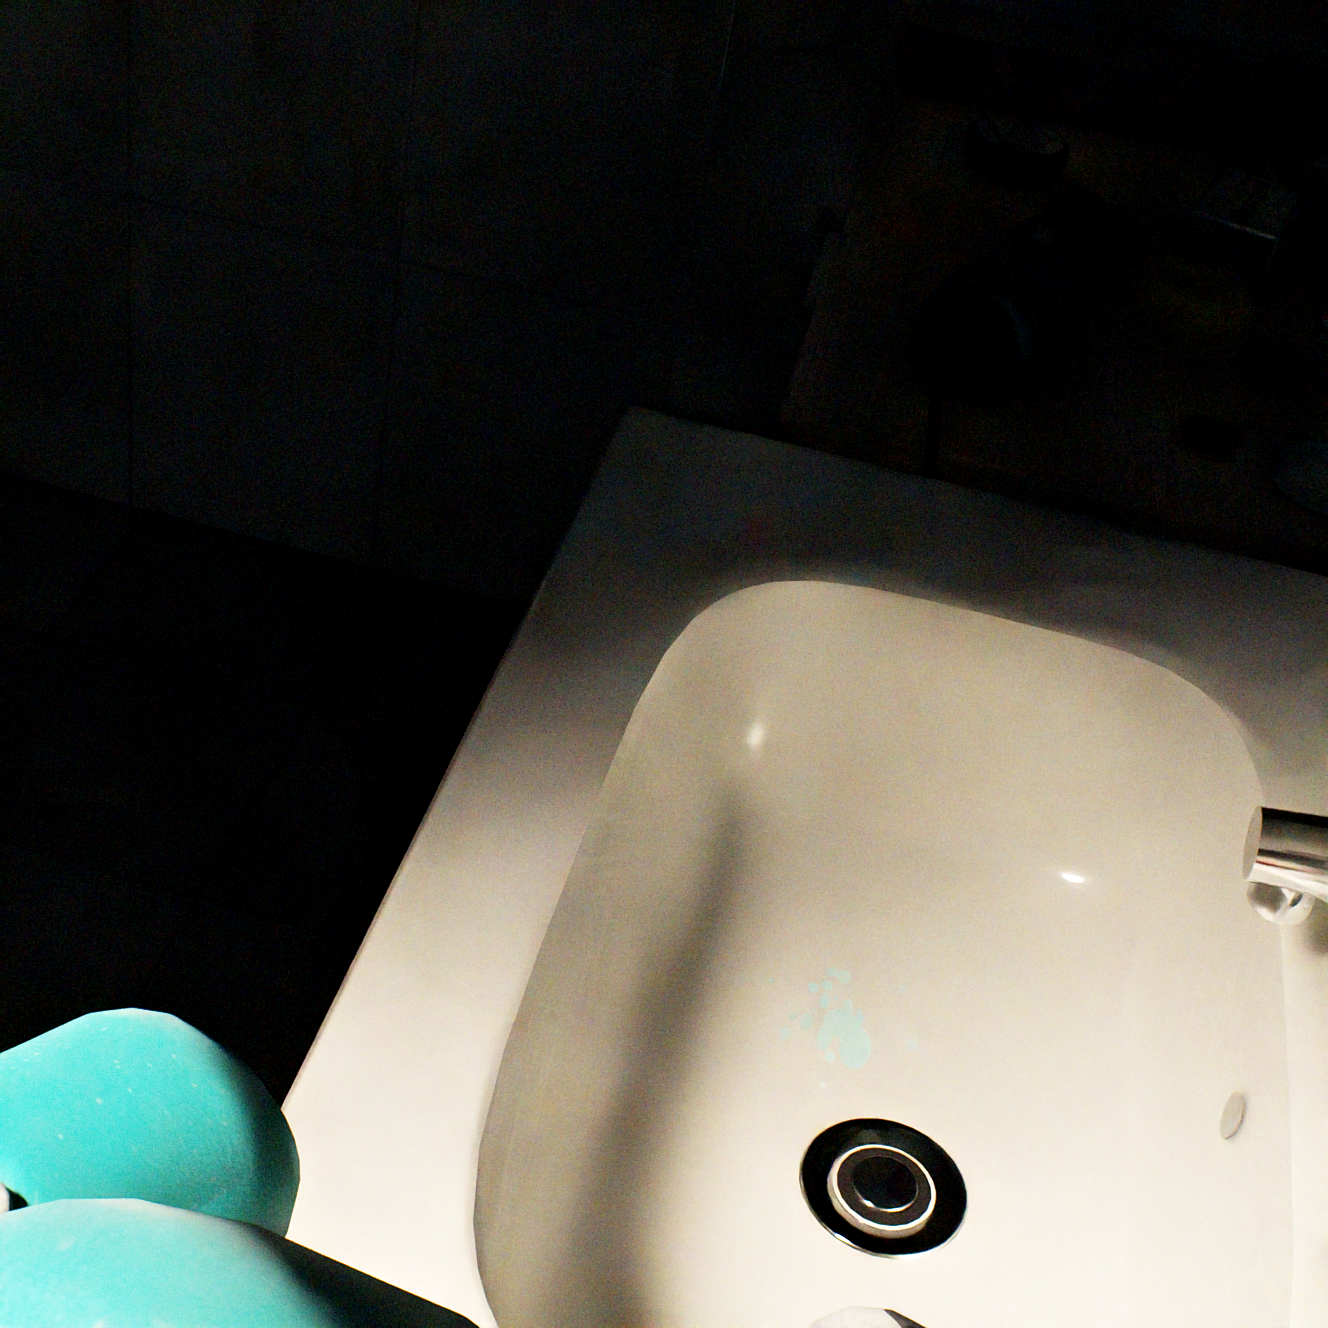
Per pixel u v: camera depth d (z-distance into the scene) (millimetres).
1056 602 849
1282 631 858
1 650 2011
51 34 1922
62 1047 137
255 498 2202
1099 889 866
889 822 884
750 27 1764
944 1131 772
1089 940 857
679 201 1879
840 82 1775
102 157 1991
